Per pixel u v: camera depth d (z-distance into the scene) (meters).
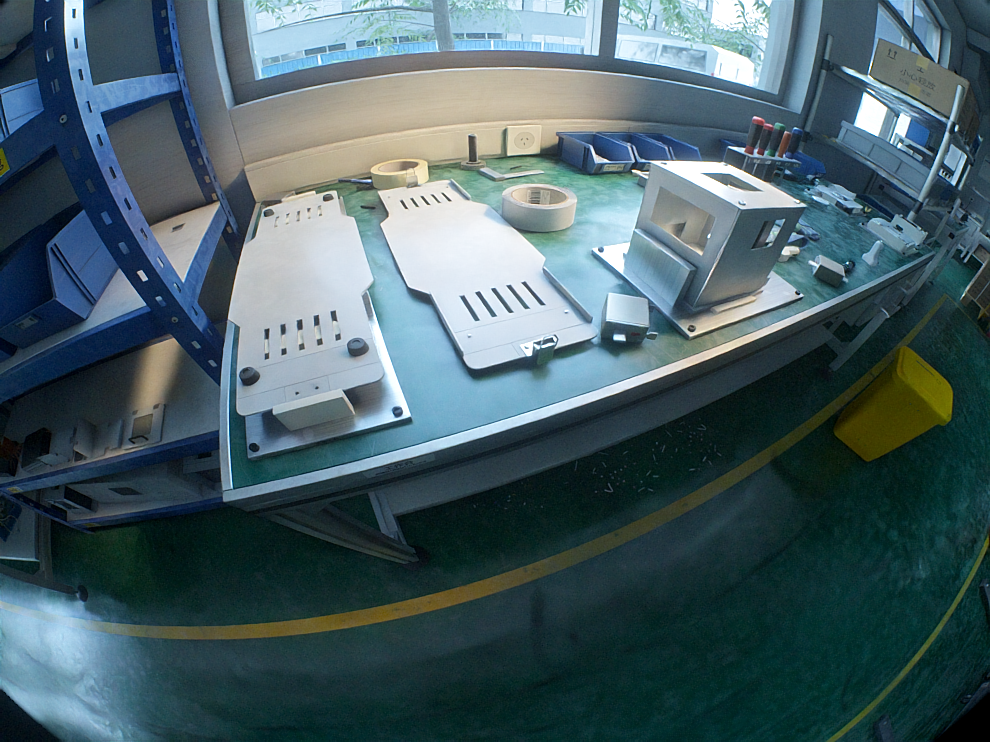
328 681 0.582
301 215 0.538
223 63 0.451
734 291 0.416
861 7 0.445
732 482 1.016
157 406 0.656
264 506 0.285
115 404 0.657
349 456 0.295
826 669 0.465
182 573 0.742
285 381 0.306
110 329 0.361
